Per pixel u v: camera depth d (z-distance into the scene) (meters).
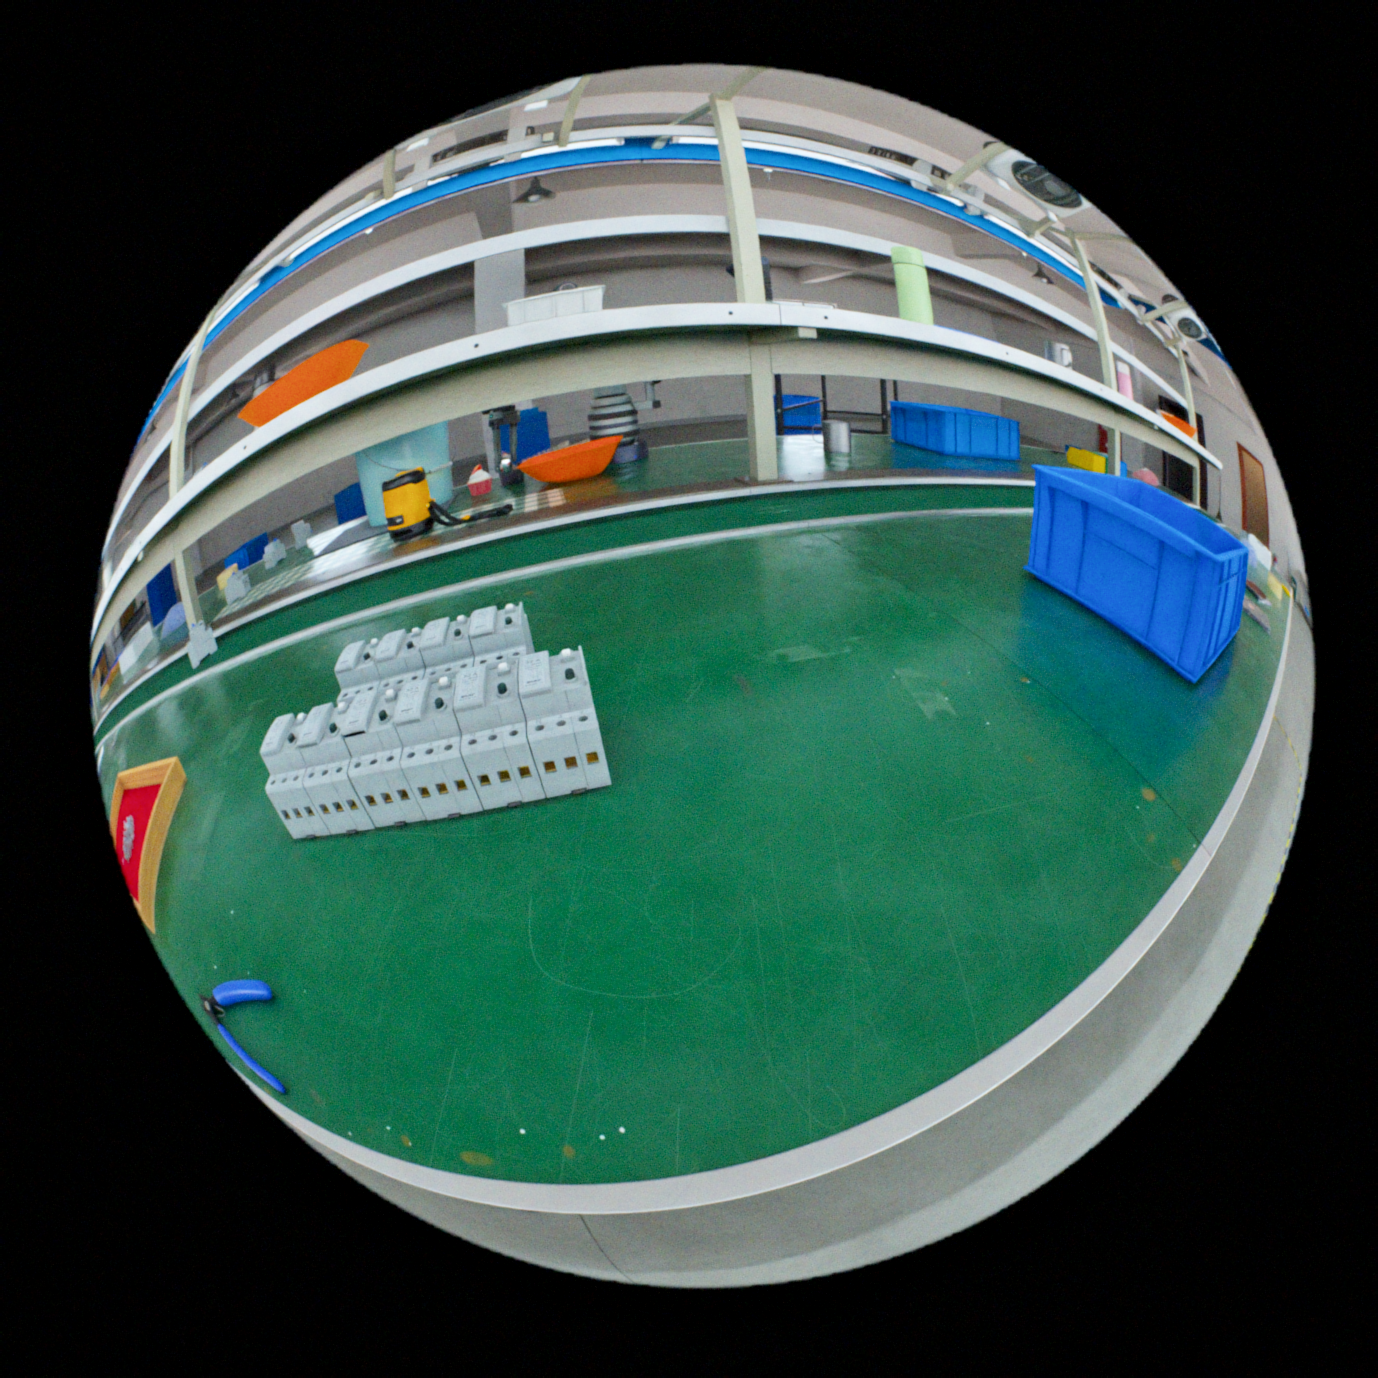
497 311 3.884
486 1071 0.165
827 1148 0.129
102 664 2.241
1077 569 0.492
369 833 0.295
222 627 0.716
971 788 0.300
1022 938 0.202
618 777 0.339
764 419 0.920
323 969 0.195
